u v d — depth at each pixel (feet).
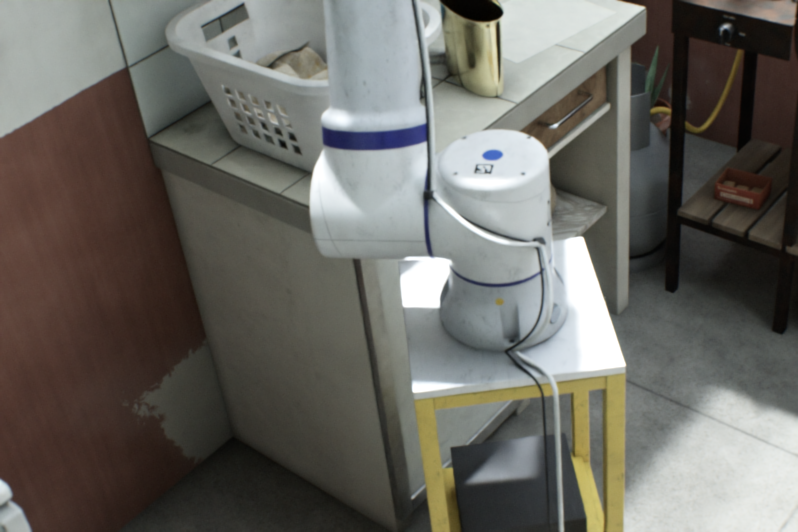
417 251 5.655
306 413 7.925
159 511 8.408
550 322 5.866
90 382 7.640
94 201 7.176
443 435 7.928
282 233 6.923
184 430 8.488
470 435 8.215
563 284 6.081
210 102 7.603
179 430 8.447
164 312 7.943
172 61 7.255
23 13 6.382
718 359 9.005
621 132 8.529
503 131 5.696
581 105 7.874
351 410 7.497
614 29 7.788
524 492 6.801
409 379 7.373
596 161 8.780
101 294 7.464
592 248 9.299
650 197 9.399
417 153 5.578
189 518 8.325
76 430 7.685
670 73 11.302
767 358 8.955
